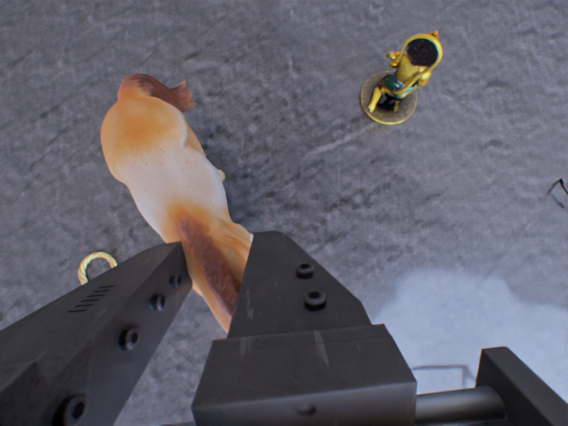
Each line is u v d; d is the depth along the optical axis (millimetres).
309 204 254
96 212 252
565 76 272
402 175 258
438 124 265
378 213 254
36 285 243
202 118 264
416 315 242
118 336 71
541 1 282
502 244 251
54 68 269
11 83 267
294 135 262
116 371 69
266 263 89
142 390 233
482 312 243
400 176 258
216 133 262
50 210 252
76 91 266
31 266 245
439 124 265
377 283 246
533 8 281
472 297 245
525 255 250
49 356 58
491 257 249
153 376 234
